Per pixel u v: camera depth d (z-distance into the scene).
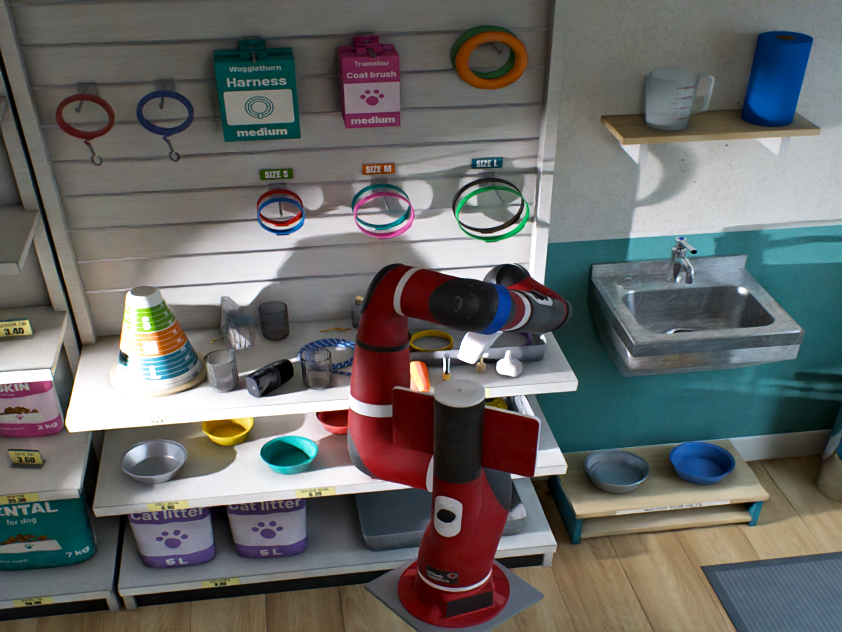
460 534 1.854
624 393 2.988
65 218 2.319
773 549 2.903
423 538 1.936
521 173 2.421
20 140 2.154
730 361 2.481
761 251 2.724
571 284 2.701
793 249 2.736
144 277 2.454
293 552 2.700
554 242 2.605
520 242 2.549
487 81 2.152
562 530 2.968
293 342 2.519
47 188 2.229
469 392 1.687
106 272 2.430
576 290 2.716
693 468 2.989
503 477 1.883
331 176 2.354
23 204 2.245
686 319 2.694
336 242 2.470
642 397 3.009
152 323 2.253
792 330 2.450
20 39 2.054
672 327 2.674
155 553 2.624
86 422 2.234
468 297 1.699
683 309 2.675
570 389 2.384
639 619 2.675
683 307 2.671
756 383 3.042
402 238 2.491
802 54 2.224
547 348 2.499
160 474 2.454
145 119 2.111
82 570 2.663
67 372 2.601
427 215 2.459
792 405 3.126
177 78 2.153
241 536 2.643
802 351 2.985
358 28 2.141
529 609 2.704
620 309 2.538
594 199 2.541
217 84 2.057
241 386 2.352
